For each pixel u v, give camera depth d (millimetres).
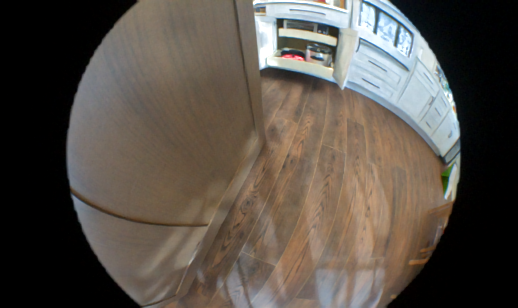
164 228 182
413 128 756
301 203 548
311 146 705
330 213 504
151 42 62
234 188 527
